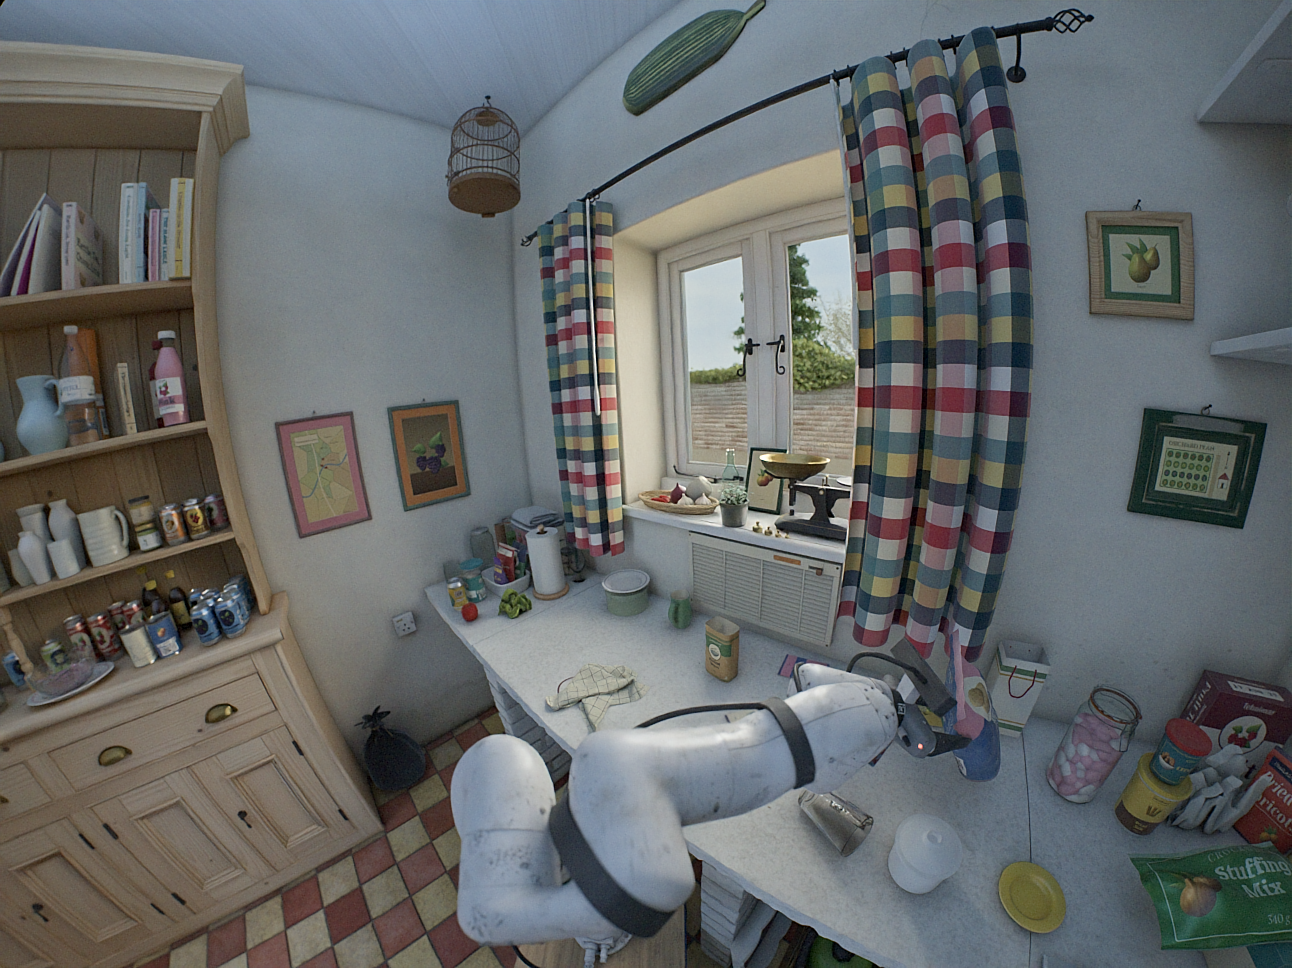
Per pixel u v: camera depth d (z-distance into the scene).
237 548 0.836
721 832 0.515
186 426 0.594
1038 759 0.493
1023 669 0.541
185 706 0.539
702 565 1.156
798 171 0.735
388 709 1.305
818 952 0.587
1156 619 0.406
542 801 0.256
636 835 0.196
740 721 0.322
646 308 1.293
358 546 1.200
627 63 0.878
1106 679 0.480
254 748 0.682
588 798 0.219
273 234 0.774
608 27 0.780
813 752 0.272
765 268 1.040
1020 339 0.442
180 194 0.426
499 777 0.254
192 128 0.414
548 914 0.162
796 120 0.656
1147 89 0.212
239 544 0.756
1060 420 0.500
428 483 1.404
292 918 0.579
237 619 0.692
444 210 1.230
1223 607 0.308
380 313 1.142
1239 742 0.228
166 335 0.522
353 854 0.864
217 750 0.593
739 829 0.517
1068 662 0.538
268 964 0.424
